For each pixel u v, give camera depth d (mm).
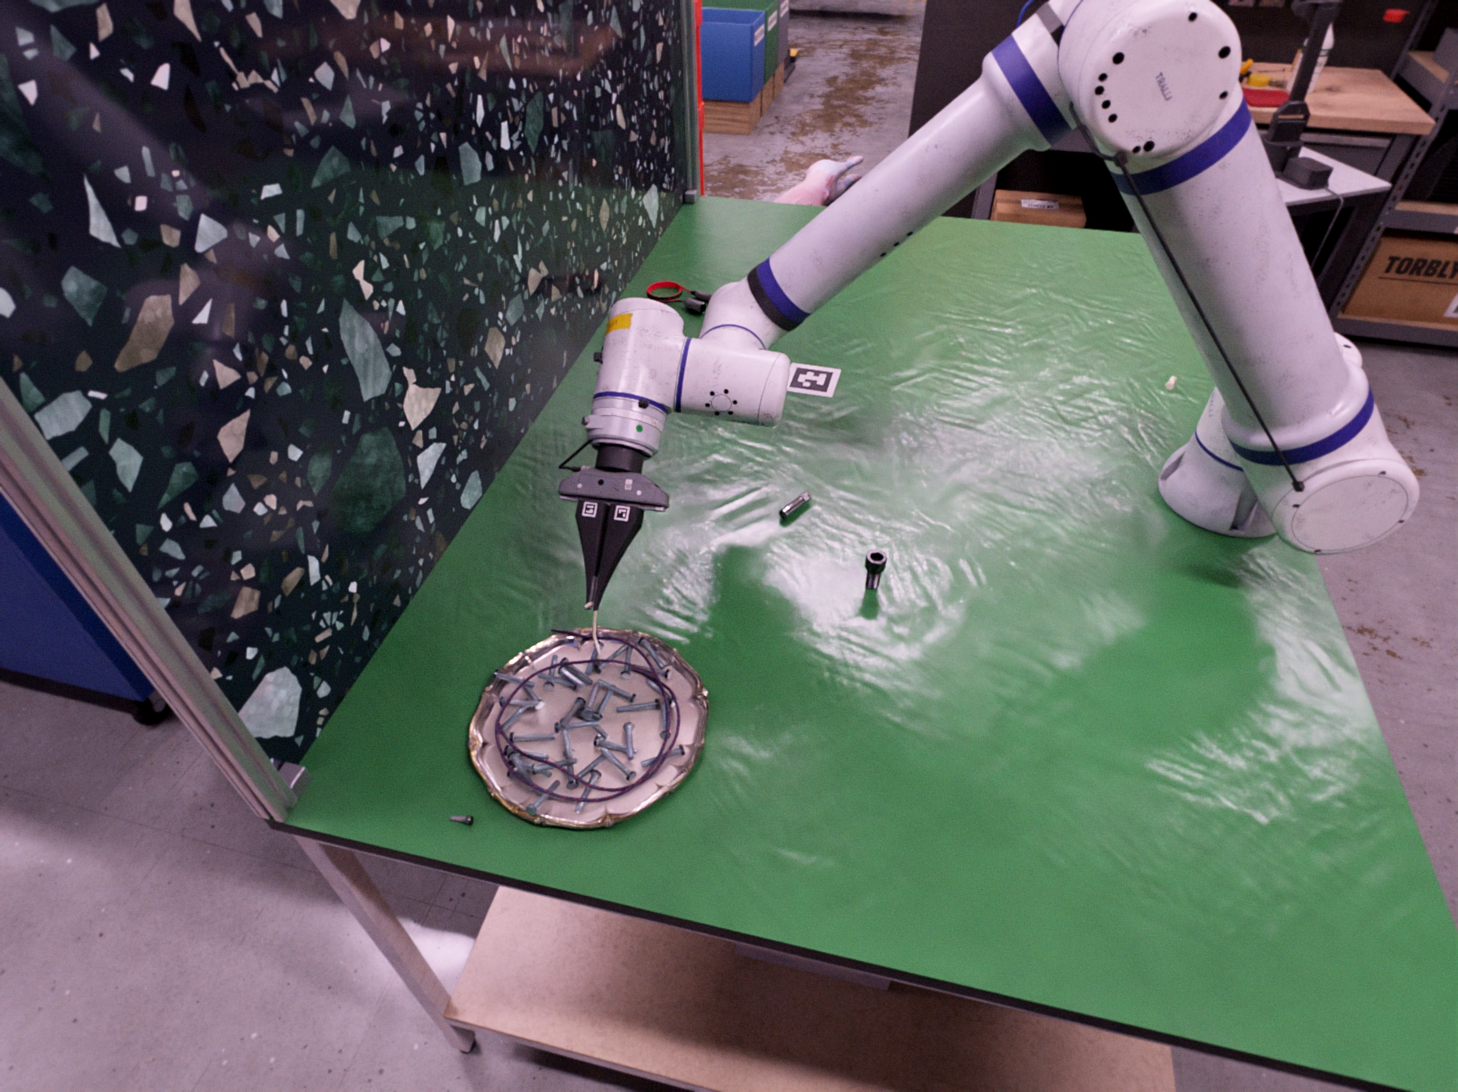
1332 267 2760
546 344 1544
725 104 5268
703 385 1082
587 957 1519
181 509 796
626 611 1205
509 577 1256
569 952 1526
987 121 963
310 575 995
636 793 995
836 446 1484
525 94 1323
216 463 829
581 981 1490
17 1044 1625
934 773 1013
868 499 1380
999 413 1554
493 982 1489
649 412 1080
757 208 2243
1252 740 1044
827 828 963
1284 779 1005
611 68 1641
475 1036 1632
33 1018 1658
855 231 1067
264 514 905
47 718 2172
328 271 944
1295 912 891
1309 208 2523
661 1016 1448
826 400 1588
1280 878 917
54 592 1759
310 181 895
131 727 2151
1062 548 1294
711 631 1177
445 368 1217
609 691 1093
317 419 964
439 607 1213
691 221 2184
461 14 1119
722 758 1030
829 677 1118
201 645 846
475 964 1511
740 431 1518
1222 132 805
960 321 1801
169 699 817
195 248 766
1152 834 955
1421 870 923
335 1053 1612
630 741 1030
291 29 837
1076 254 2032
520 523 1342
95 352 687
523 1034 1429
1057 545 1299
